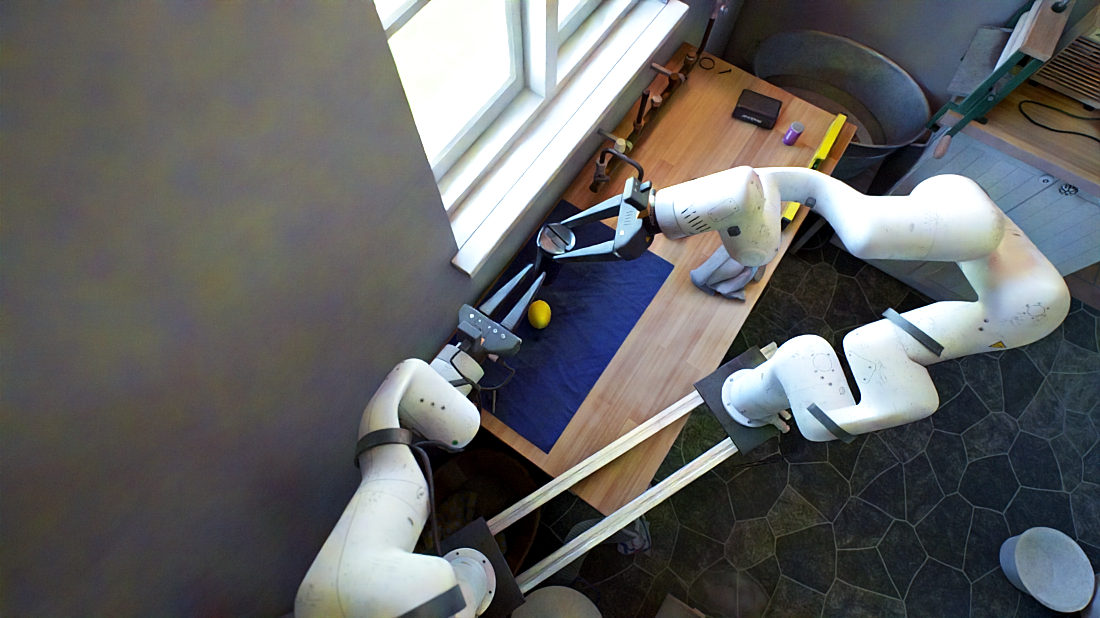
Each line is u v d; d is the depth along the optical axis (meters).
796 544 1.861
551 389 1.168
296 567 1.202
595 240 1.305
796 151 1.410
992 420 2.027
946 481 1.943
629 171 1.382
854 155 1.738
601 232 1.314
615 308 1.240
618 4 1.188
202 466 0.674
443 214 0.857
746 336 2.142
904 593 1.808
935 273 2.023
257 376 0.668
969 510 1.908
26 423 0.432
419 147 0.693
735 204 0.661
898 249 0.673
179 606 0.829
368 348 0.894
